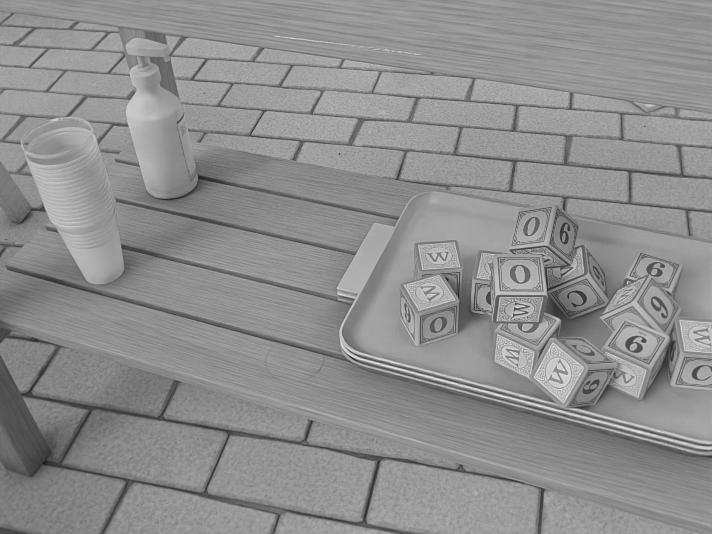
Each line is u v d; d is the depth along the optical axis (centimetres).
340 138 151.5
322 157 147.1
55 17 49.6
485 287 77.4
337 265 89.2
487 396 72.2
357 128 154.3
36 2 49.4
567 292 76.2
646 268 77.2
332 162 145.7
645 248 85.6
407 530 91.5
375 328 79.3
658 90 38.3
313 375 77.7
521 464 69.1
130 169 105.1
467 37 40.2
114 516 94.8
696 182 136.1
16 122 162.2
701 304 79.5
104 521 94.1
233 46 181.6
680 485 66.8
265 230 94.4
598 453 69.5
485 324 79.0
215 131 155.9
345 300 82.2
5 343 116.4
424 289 76.7
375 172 142.8
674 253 84.7
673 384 71.9
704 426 68.9
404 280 84.2
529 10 38.1
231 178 102.4
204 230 94.9
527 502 93.1
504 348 73.0
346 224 94.4
